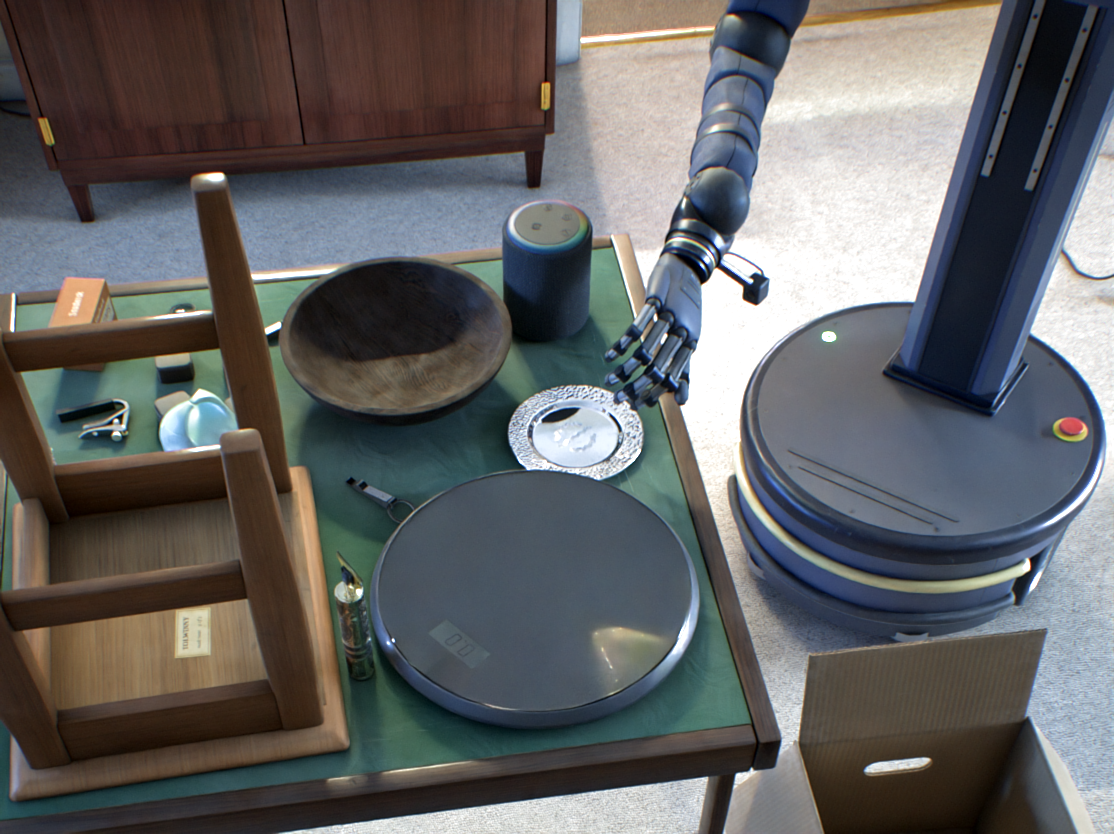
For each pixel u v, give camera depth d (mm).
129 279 2820
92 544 1494
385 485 1562
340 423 1617
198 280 1754
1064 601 2337
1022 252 2004
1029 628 2307
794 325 2721
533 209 1622
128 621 1436
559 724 1362
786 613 2332
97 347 1350
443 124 2804
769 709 1386
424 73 2715
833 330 2323
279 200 2954
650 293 1510
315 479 1569
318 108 2749
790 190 2947
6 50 3069
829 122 3070
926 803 2025
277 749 1353
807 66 3183
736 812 1913
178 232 2899
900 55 3195
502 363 1568
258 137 2783
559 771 1354
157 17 2581
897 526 2085
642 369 1660
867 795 1988
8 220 2921
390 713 1391
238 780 1350
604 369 1661
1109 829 2099
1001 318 2093
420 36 2658
